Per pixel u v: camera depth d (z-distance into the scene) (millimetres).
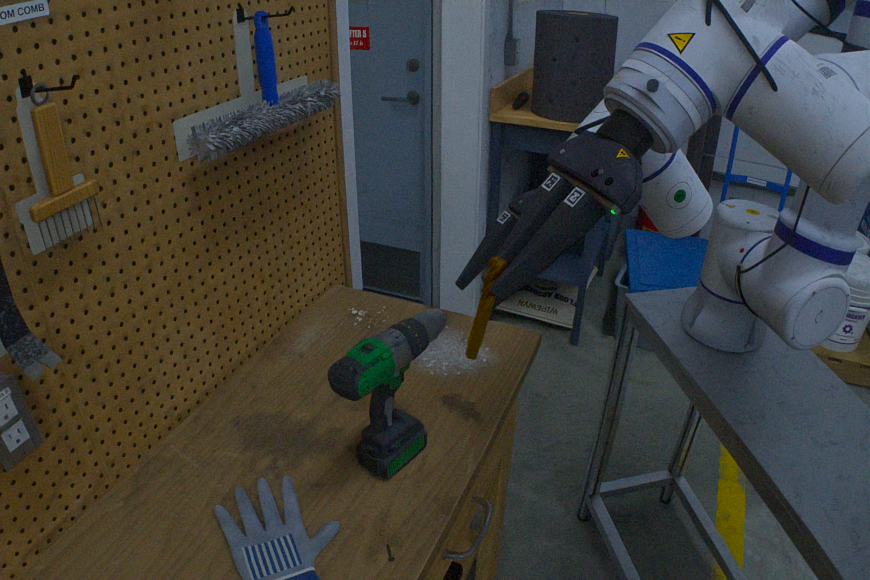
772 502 877
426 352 1145
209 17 839
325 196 1273
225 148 844
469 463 896
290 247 1191
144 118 776
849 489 839
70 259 710
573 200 536
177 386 954
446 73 2135
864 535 756
